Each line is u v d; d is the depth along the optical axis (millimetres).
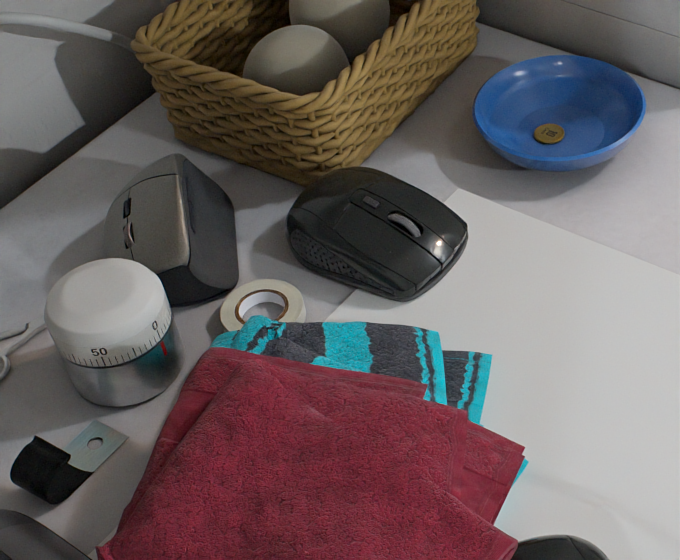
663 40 890
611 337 745
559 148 855
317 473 614
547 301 766
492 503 638
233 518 607
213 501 610
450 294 773
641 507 666
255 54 837
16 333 763
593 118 875
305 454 618
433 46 880
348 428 639
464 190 837
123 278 704
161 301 705
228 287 777
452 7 886
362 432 637
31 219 833
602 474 680
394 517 602
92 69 905
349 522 600
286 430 623
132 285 700
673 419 703
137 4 918
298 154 820
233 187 847
